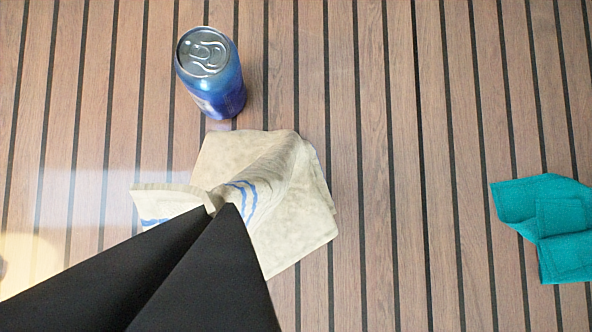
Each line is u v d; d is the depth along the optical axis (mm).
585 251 427
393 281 432
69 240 431
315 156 440
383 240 438
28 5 470
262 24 472
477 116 461
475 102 464
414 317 427
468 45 474
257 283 83
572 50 476
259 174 227
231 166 413
